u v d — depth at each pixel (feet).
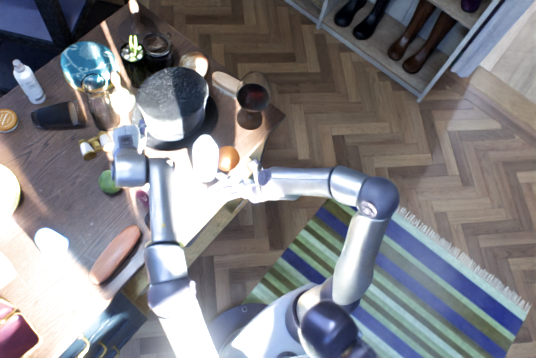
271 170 3.819
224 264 7.432
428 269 7.840
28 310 4.084
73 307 4.141
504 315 7.717
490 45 8.577
